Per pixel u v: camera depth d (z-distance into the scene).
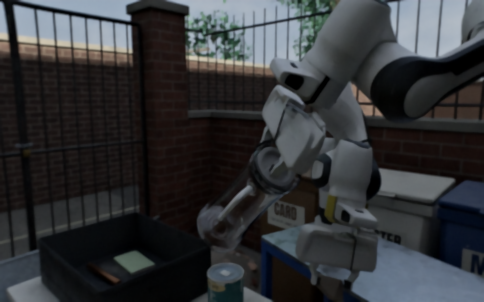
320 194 1.330
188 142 3.130
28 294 1.061
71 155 4.721
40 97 4.367
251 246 3.181
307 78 0.561
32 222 2.374
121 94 5.176
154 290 0.919
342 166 0.781
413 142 2.127
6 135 4.137
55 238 1.149
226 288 0.899
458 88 0.538
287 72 0.551
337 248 0.787
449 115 15.230
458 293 1.015
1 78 4.052
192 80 6.146
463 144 1.946
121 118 5.212
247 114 3.024
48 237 1.132
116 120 5.156
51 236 1.139
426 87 0.504
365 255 0.804
